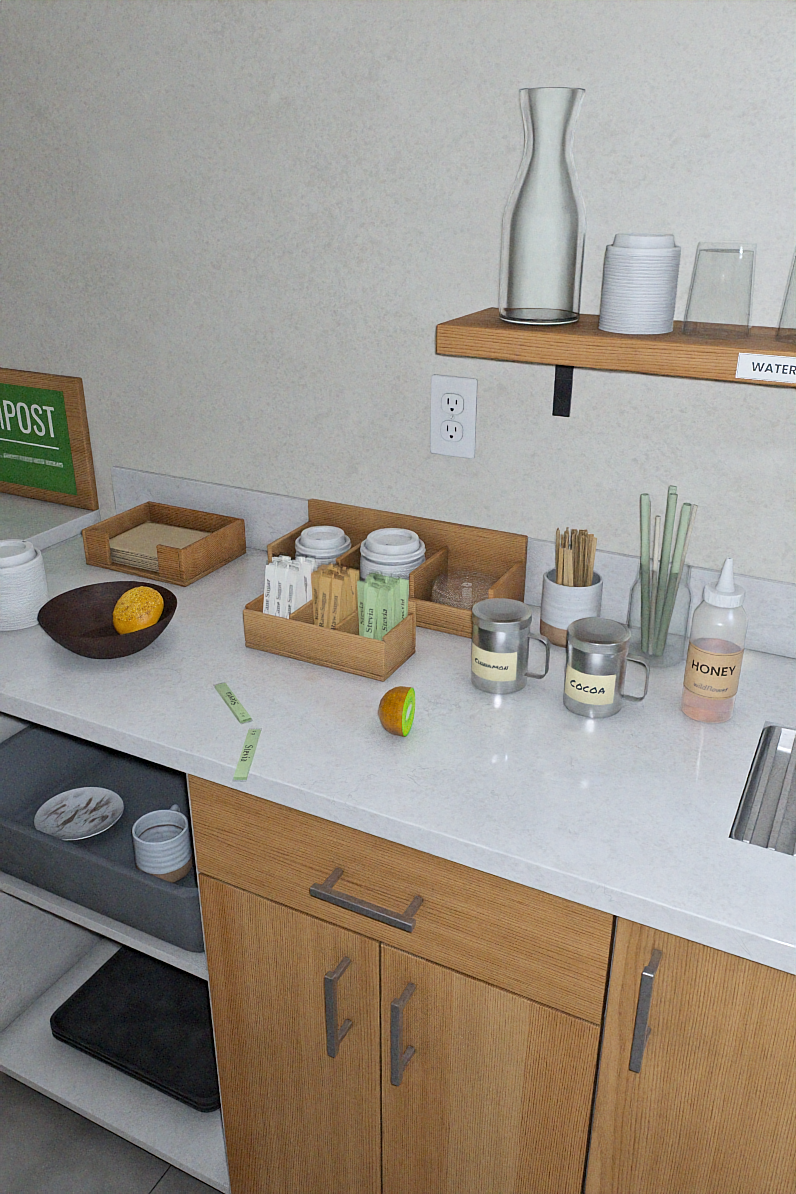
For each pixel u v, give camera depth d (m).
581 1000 0.954
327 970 1.116
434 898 0.996
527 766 1.035
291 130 1.333
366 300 1.374
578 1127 1.021
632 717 1.127
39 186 1.567
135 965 1.802
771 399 1.175
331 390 1.454
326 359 1.439
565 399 1.284
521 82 1.174
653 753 1.059
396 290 1.347
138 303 1.561
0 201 1.615
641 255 1.054
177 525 1.635
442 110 1.229
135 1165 1.592
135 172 1.473
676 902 0.846
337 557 1.424
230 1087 1.298
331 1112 1.214
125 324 1.589
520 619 1.142
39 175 1.559
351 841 1.021
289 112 1.324
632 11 1.093
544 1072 1.014
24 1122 1.662
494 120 1.205
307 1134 1.255
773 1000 0.851
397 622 1.232
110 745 1.117
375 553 1.361
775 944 0.806
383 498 1.482
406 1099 1.136
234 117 1.365
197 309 1.512
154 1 1.356
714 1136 0.939
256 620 1.261
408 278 1.333
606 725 1.111
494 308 1.276
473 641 1.175
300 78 1.300
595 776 1.019
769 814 1.013
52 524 1.691
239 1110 1.309
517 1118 1.060
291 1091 1.237
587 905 0.882
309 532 1.451
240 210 1.414
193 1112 1.549
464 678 1.212
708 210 1.131
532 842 0.920
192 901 1.263
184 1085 1.568
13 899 1.657
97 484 1.751
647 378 1.233
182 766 1.072
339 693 1.177
